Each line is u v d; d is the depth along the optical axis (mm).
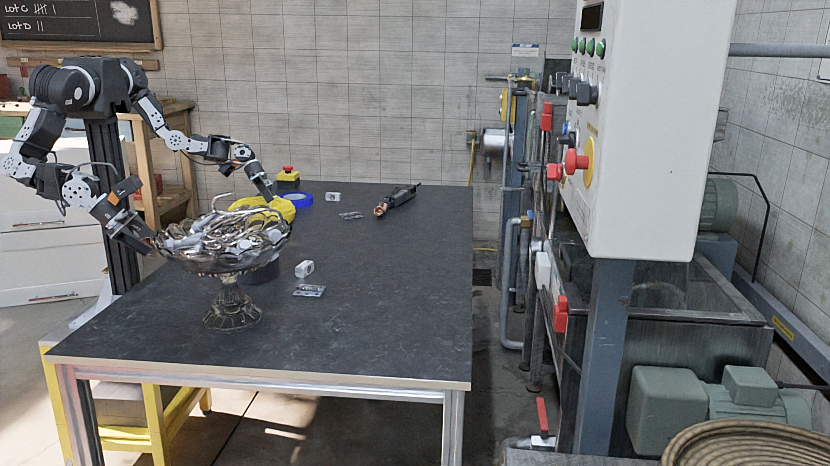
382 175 3861
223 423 2075
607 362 1113
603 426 1158
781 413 1265
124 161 3047
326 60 3665
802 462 657
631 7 771
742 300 1424
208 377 1083
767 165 1988
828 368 1525
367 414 2137
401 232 1763
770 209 1954
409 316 1246
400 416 2129
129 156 4005
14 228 2803
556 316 1412
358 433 2035
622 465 751
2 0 3734
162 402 1879
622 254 878
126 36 3724
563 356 1375
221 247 1090
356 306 1287
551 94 1980
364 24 3574
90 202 1295
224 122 3860
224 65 3742
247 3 3607
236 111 3828
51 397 1725
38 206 2817
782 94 1912
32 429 2028
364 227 1802
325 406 2178
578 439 1185
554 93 2026
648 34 779
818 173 1690
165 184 3977
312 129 3813
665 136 818
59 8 3713
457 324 1215
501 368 2443
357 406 2181
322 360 1075
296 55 3675
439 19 3520
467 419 2118
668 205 848
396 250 1618
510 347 2536
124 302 1287
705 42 775
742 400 1274
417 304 1301
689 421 1281
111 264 1753
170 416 1869
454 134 3727
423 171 3824
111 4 3671
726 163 2315
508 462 753
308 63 3683
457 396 1038
